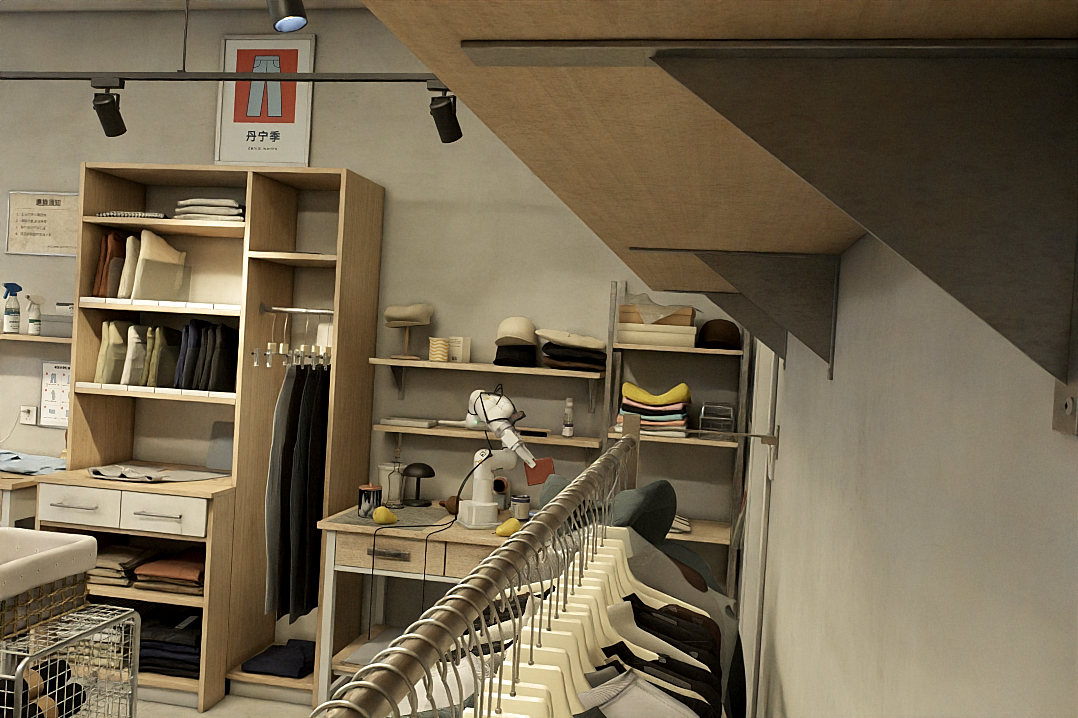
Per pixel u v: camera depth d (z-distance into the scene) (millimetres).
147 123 4461
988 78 398
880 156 406
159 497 3763
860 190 408
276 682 3877
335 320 3814
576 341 3827
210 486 3866
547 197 4103
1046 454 424
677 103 516
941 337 636
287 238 4228
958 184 400
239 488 3936
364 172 4260
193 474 4104
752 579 3191
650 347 3643
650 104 521
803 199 802
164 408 4447
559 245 4095
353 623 4187
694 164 680
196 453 4418
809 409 1475
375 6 391
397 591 4246
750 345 3947
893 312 816
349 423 3997
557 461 4104
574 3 374
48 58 4558
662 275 1696
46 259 4568
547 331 3933
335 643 3994
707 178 732
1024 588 441
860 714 855
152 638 3846
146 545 4471
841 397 1115
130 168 3989
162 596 3796
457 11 391
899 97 405
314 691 3844
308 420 3824
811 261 1224
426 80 3044
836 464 1122
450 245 4187
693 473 3995
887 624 758
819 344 1223
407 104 4219
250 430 3999
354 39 4264
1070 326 393
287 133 4321
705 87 420
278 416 3791
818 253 1201
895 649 721
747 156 642
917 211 404
